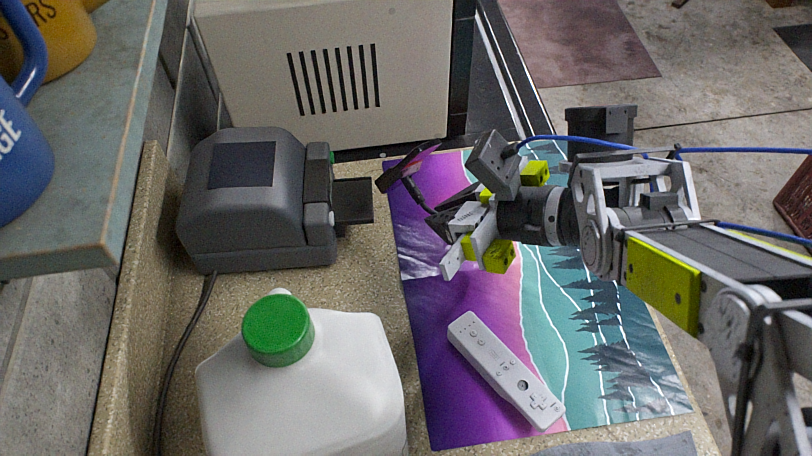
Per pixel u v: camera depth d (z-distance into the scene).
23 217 0.278
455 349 0.639
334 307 0.677
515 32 2.497
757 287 0.260
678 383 0.609
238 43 0.719
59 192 0.287
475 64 1.038
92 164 0.298
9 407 0.412
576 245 0.536
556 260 0.704
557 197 0.529
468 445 0.577
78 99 0.330
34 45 0.293
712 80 2.275
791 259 0.313
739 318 0.255
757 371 0.248
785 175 1.968
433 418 0.594
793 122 2.122
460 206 0.594
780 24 2.485
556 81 2.293
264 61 0.745
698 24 2.501
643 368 0.620
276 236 0.647
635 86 2.266
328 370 0.398
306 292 0.690
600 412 0.592
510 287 0.685
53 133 0.313
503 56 1.056
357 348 0.417
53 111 0.324
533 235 0.534
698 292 0.304
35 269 0.274
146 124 0.759
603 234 0.421
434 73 0.801
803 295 0.303
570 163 0.485
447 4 0.717
